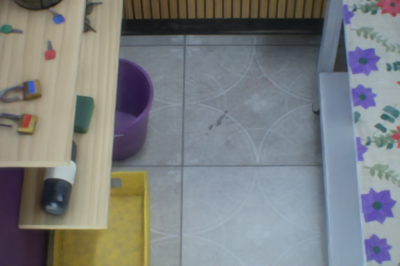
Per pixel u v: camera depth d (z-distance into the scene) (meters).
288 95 2.927
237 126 2.869
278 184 2.757
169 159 2.813
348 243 2.395
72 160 2.225
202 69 2.987
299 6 2.913
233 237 2.668
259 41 3.043
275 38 3.048
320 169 2.782
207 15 2.957
